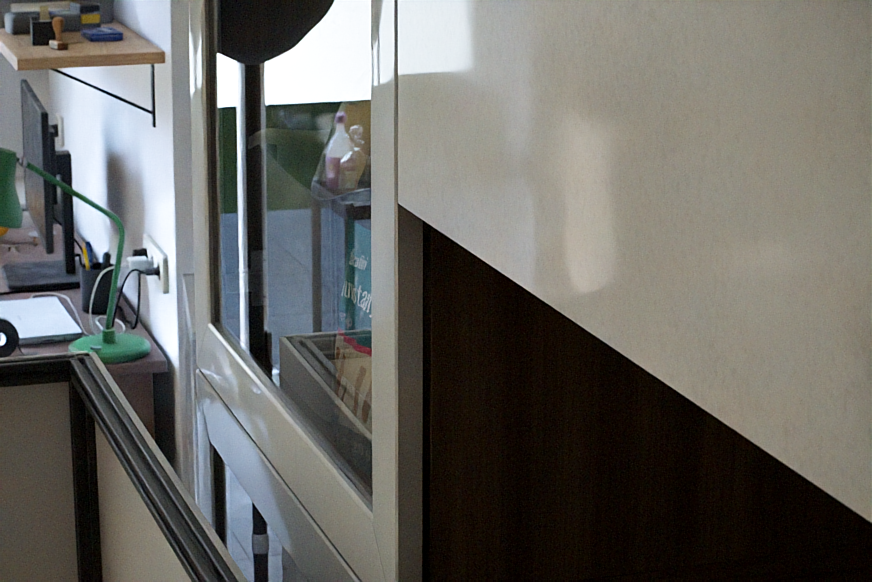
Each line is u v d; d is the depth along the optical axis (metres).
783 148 0.728
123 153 4.701
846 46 0.679
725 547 1.309
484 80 1.028
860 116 0.673
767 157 0.740
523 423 1.244
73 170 5.519
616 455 1.269
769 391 0.752
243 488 1.648
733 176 0.768
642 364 0.863
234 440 1.668
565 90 0.925
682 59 0.803
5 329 4.214
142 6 4.341
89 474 1.850
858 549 1.341
